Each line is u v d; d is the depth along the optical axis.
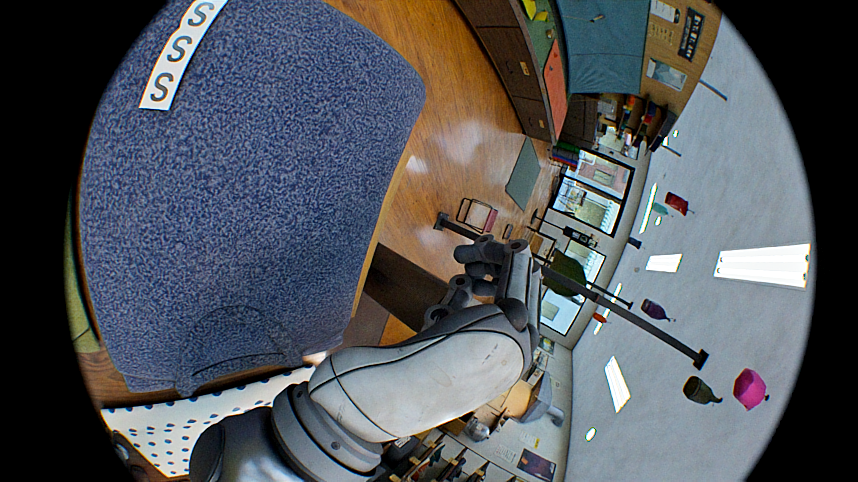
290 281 0.160
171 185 0.060
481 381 0.094
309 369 0.267
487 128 1.860
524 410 2.765
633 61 1.097
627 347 2.399
